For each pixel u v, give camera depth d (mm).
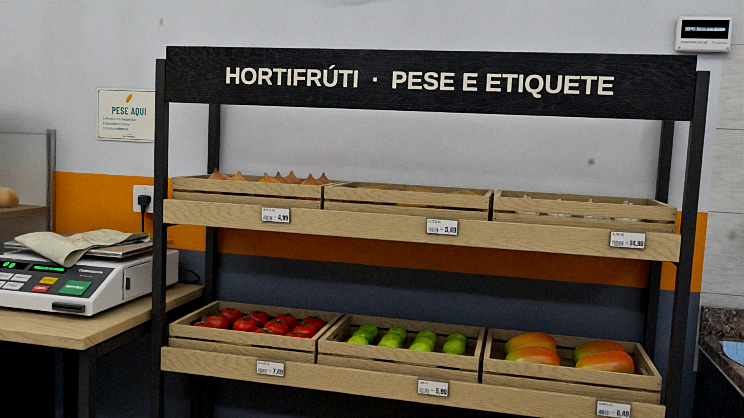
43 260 1665
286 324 1789
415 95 1461
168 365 1641
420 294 1816
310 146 1846
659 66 1353
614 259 1703
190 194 1618
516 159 1733
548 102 1404
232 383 1954
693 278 1667
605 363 1490
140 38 1926
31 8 1991
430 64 1448
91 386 1438
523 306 1761
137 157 1958
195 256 1946
